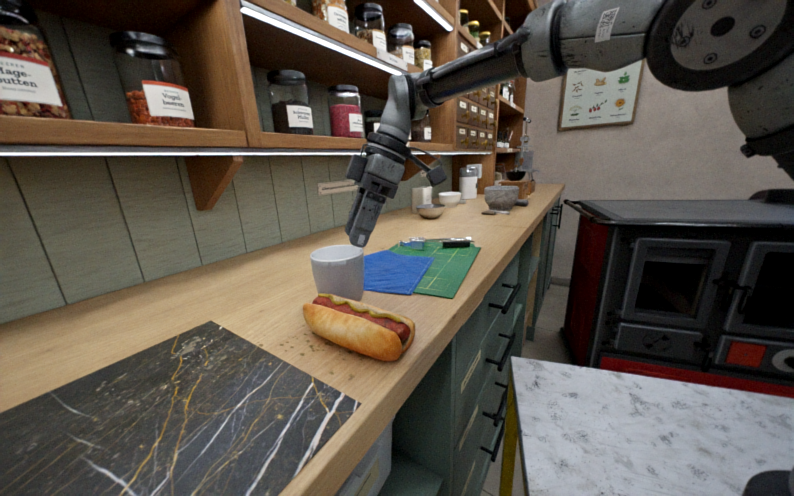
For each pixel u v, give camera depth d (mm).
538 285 1673
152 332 407
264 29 541
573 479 347
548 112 2248
